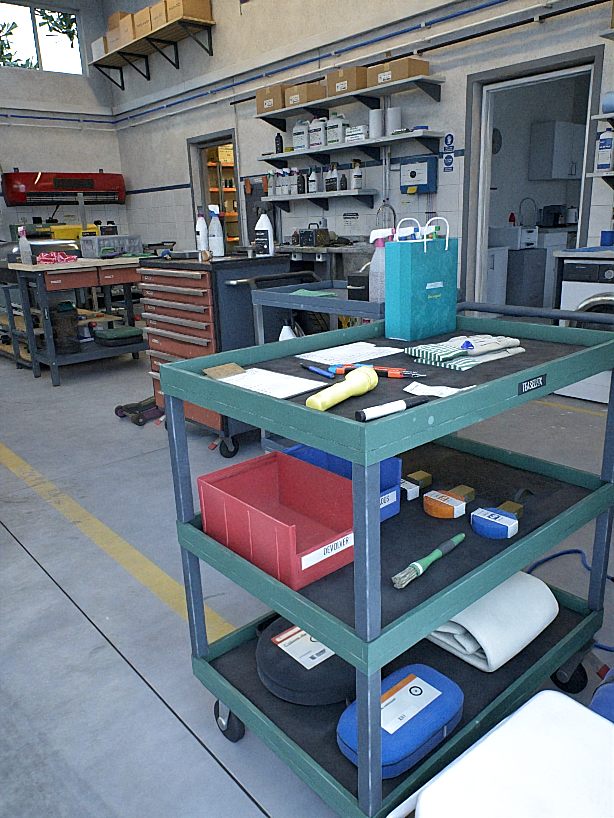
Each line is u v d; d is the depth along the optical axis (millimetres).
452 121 4779
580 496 1406
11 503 2751
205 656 1409
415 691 1209
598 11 3856
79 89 8346
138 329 5151
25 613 1962
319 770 1087
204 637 1373
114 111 8579
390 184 5359
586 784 923
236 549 1207
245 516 1150
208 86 6973
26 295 4860
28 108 7936
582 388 3844
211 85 6928
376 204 5524
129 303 5427
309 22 5646
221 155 9525
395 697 1196
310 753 1164
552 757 970
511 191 7400
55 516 2611
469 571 1132
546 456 3029
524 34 4226
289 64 5951
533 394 1069
